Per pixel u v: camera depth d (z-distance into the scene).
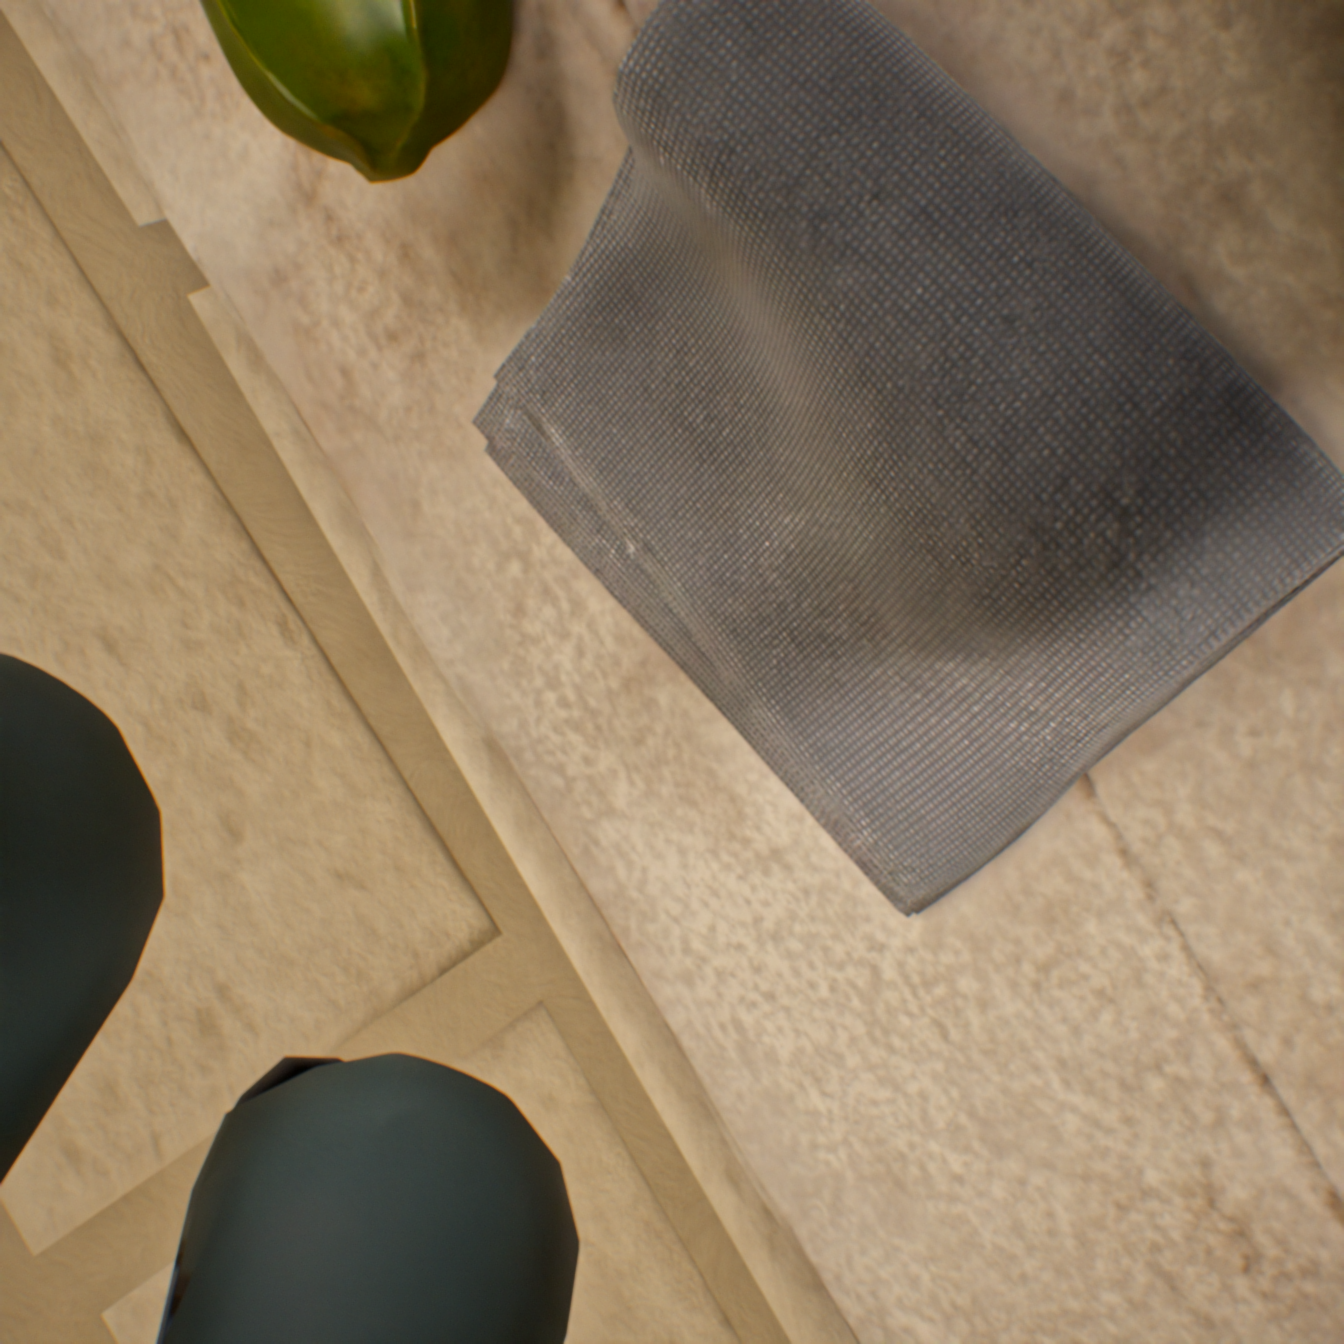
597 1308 0.456
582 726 0.453
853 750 0.390
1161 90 0.297
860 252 0.312
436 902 0.466
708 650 0.405
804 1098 0.454
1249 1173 0.373
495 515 0.443
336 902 0.450
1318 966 0.343
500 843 0.489
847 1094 0.443
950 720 0.365
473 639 0.464
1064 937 0.380
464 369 0.430
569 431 0.405
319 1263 0.099
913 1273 0.454
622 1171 0.474
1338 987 0.342
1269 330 0.300
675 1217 0.481
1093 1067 0.389
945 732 0.369
